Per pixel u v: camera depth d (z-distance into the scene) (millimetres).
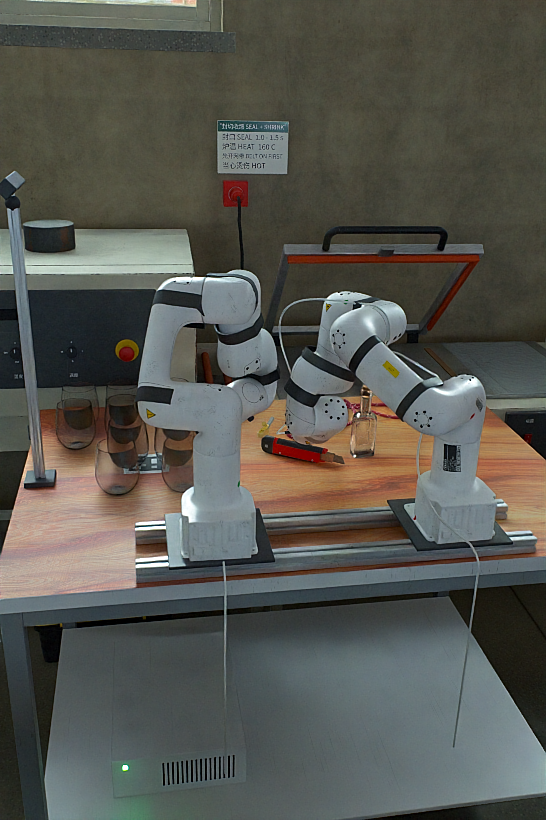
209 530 1305
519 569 1434
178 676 1899
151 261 2143
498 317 3041
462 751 1839
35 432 1606
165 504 1575
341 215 2814
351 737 1871
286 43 2579
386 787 1740
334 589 1394
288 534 1480
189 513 1323
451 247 2310
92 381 2087
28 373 1557
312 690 2012
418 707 1966
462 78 2691
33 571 1351
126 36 2505
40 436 1607
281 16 2547
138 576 1323
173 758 1683
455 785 1750
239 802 1695
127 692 1846
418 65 2657
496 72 2698
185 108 2613
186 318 1366
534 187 2867
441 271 2941
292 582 1362
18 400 2096
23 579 1329
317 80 2633
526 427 2329
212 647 1998
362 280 2914
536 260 2973
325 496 1620
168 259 2172
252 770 1775
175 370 2121
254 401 1520
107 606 1329
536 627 2635
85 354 2057
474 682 2053
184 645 2003
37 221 2278
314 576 1365
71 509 1548
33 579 1330
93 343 2048
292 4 2538
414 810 1691
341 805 1694
